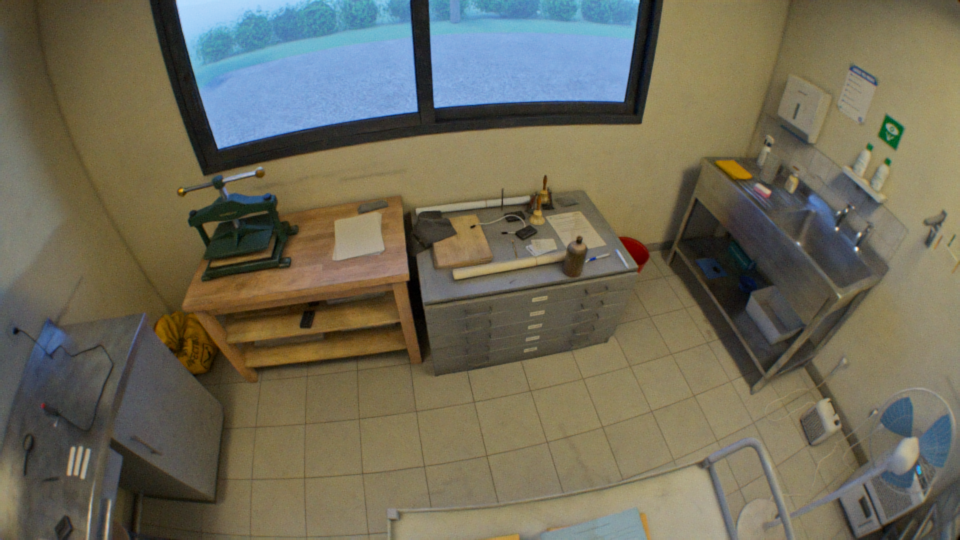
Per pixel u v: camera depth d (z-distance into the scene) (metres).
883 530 0.940
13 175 0.790
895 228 1.162
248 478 1.534
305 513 1.446
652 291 2.450
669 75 1.767
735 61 1.731
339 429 1.781
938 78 0.636
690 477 0.810
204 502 1.381
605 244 1.844
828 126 1.499
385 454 1.696
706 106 1.935
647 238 2.641
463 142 1.870
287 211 1.913
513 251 1.814
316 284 1.527
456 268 1.734
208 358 1.900
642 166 2.179
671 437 1.704
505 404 1.901
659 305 2.359
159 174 1.542
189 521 1.304
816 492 1.306
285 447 1.683
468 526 0.765
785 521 0.568
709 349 2.085
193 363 1.780
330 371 2.032
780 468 1.466
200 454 1.344
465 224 1.907
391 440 1.752
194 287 1.510
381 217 1.853
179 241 1.845
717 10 1.500
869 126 1.209
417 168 1.920
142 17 1.006
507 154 1.967
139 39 1.067
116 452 0.904
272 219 1.557
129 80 1.170
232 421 1.755
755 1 1.452
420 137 1.804
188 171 1.590
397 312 1.834
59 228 1.150
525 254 1.799
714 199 1.993
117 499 1.168
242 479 1.527
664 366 2.022
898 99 0.960
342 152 1.764
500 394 1.944
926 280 0.978
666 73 1.757
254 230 1.574
